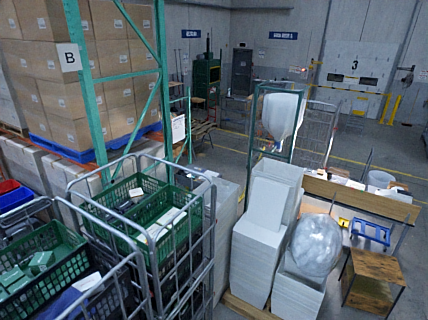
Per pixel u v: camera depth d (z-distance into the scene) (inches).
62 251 64.65
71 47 76.34
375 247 140.79
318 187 135.85
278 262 107.00
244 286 108.85
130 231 71.60
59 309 47.82
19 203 124.44
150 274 58.43
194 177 145.64
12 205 121.81
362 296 111.18
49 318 46.28
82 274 58.26
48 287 55.65
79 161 101.17
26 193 134.29
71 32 77.31
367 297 110.52
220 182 103.77
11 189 132.37
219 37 420.92
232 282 112.31
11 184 140.93
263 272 99.33
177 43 337.32
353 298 113.33
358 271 107.52
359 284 115.03
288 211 99.29
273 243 92.76
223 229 96.25
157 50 111.09
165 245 61.26
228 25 435.46
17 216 121.46
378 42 337.48
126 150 108.24
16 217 121.18
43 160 121.16
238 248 101.51
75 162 108.92
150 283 66.45
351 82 372.08
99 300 46.20
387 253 137.10
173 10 315.46
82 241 59.17
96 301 45.59
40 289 49.96
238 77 473.88
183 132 159.00
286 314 104.87
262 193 98.69
